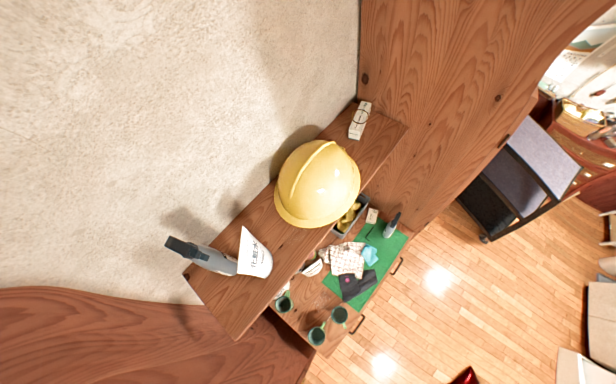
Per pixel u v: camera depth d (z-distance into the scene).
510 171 1.600
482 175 1.624
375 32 0.576
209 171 0.483
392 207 1.289
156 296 0.538
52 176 0.223
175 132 0.368
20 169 0.191
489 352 1.459
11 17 0.149
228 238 0.622
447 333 1.623
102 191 0.304
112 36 0.206
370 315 1.793
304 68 0.542
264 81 0.467
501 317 1.589
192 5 0.265
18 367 0.193
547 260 1.734
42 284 0.262
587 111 1.271
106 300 0.377
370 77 0.716
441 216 2.162
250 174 0.607
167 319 0.521
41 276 0.256
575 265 1.633
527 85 0.388
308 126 0.708
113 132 0.278
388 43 0.577
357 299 1.163
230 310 0.521
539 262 1.748
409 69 0.598
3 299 0.222
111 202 0.326
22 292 0.237
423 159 0.834
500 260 1.849
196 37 0.302
